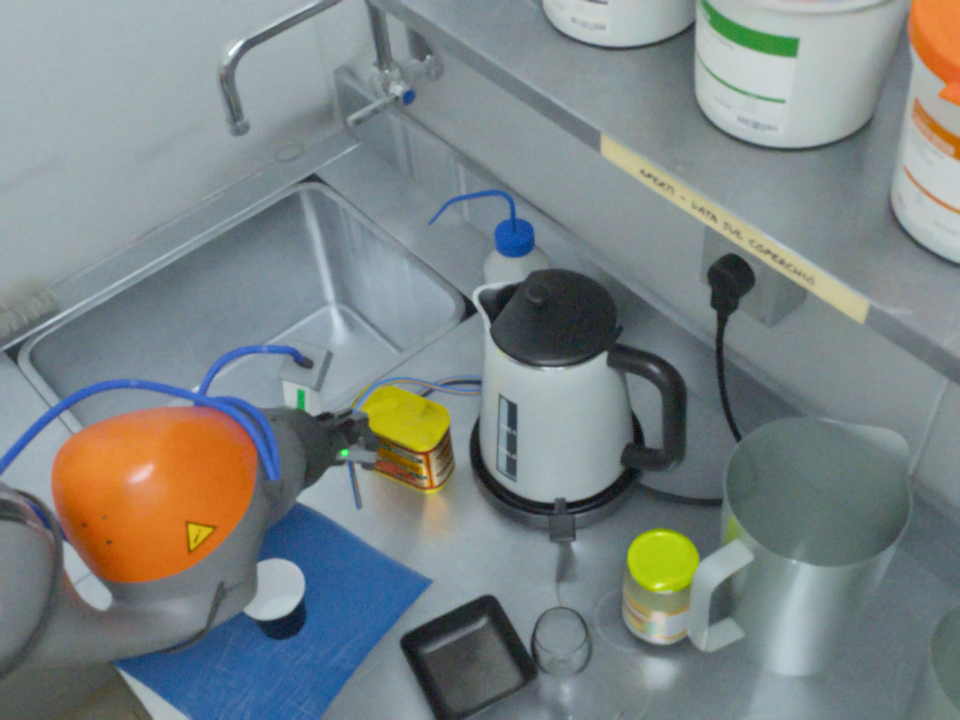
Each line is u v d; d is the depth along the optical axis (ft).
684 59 2.602
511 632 3.548
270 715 3.502
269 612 3.699
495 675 3.531
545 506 3.812
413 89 4.299
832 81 2.252
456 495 3.961
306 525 3.919
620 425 3.698
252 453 2.804
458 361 4.340
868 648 3.519
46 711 6.479
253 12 4.814
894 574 3.668
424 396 4.244
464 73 4.313
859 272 2.159
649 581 3.301
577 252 4.258
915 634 3.538
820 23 2.145
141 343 4.929
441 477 3.929
